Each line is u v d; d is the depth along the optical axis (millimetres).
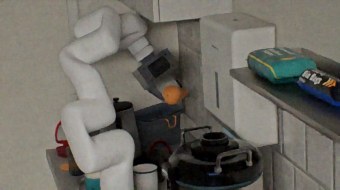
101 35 2105
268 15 2086
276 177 2166
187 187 1759
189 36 2835
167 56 2564
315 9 1800
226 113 2119
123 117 2630
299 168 1997
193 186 1745
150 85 2524
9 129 2898
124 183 2075
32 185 2978
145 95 3020
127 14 2408
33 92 2890
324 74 1519
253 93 2047
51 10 2834
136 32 2454
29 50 2847
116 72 2963
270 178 2213
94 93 2065
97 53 2121
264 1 2100
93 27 2208
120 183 2070
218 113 2191
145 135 2789
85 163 2000
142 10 2421
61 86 2915
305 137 1934
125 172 2071
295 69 1650
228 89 2075
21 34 2824
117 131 2076
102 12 2192
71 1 2827
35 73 2874
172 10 2298
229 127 2115
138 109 3026
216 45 2126
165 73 2549
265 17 2109
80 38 2144
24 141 2926
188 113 2992
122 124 2631
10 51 2828
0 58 2824
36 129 2928
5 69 2839
